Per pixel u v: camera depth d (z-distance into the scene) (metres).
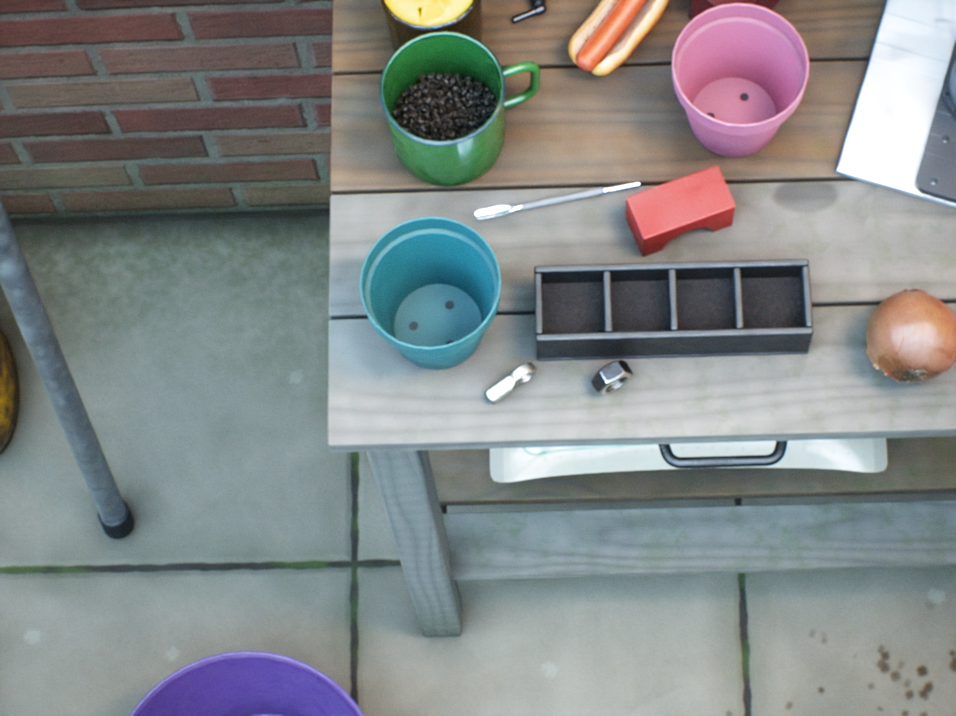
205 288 2.837
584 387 1.879
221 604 2.704
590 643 2.669
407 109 1.931
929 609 2.664
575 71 1.974
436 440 1.870
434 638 2.679
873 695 2.633
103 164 2.731
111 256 2.857
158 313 2.829
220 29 2.413
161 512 2.745
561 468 2.451
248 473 2.756
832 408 1.863
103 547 2.733
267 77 2.521
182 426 2.779
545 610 2.685
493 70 1.896
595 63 1.937
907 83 1.946
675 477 2.495
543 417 1.872
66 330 2.827
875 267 1.902
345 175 1.951
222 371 2.800
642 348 1.862
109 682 2.678
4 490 2.762
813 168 1.934
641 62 1.975
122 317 2.830
